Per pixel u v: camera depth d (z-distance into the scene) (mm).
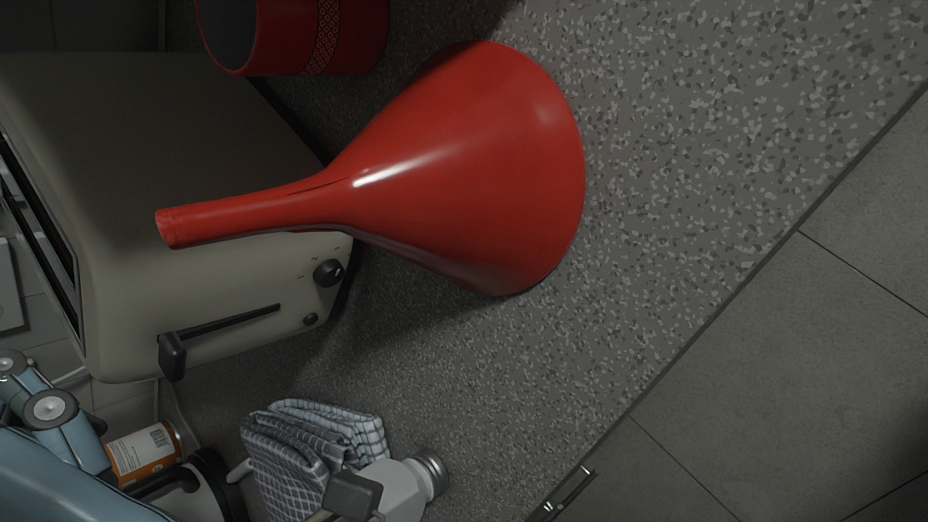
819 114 221
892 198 909
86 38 560
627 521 1461
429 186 277
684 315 282
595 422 339
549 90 294
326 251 420
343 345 517
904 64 200
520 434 386
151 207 342
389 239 289
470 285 356
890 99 205
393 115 292
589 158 296
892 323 952
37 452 264
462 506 455
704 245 266
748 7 228
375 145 278
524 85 295
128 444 938
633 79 269
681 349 289
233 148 406
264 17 308
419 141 279
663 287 286
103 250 320
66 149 348
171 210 220
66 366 825
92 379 878
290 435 520
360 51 367
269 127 442
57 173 335
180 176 367
